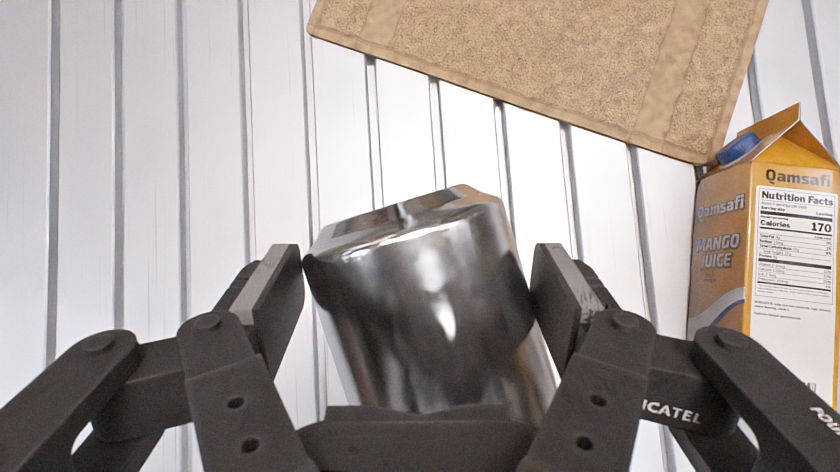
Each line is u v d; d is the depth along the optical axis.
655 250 0.397
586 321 0.102
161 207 0.403
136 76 0.416
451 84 0.413
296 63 0.416
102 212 0.403
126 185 0.406
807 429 0.070
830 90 0.410
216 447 0.061
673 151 0.401
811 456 0.066
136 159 0.408
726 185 0.359
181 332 0.091
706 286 0.368
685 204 0.401
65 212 0.403
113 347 0.087
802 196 0.331
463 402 0.114
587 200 0.401
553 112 0.406
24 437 0.068
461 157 0.406
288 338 0.123
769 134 0.359
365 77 0.415
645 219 0.400
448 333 0.113
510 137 0.408
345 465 0.065
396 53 0.412
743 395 0.077
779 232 0.328
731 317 0.334
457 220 0.114
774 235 0.328
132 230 0.401
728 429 0.091
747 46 0.411
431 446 0.068
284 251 0.126
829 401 0.317
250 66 0.416
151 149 0.409
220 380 0.072
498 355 0.117
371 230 0.115
